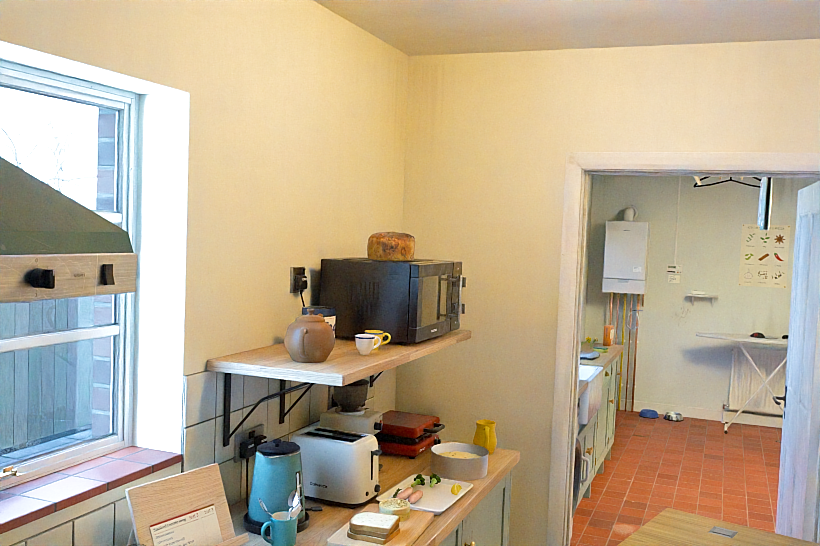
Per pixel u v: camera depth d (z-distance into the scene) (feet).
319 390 9.370
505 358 11.053
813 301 10.691
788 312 25.006
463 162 11.161
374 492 8.089
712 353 25.854
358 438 8.063
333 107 9.355
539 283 10.842
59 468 6.465
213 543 6.597
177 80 6.729
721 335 24.396
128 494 6.131
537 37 10.011
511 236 10.956
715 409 25.888
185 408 7.044
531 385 10.937
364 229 10.345
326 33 9.093
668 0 8.237
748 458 21.480
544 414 10.887
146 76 6.375
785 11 8.459
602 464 19.501
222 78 7.313
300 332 7.172
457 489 8.430
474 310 11.187
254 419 8.096
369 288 8.760
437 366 11.417
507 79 10.892
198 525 6.531
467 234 11.180
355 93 9.871
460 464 8.872
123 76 6.207
